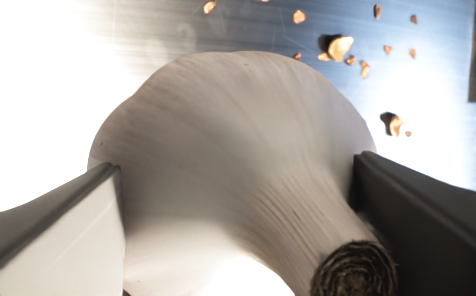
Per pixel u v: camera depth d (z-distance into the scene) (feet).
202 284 0.364
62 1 1.014
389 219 0.276
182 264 0.360
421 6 1.466
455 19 1.546
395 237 0.268
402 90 1.482
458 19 1.553
